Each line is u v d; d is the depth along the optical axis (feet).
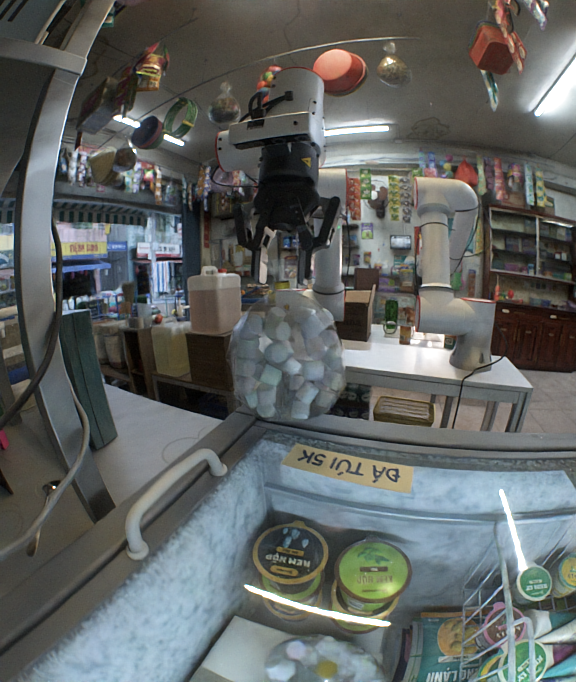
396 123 7.569
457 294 10.902
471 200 2.259
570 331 7.828
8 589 0.246
